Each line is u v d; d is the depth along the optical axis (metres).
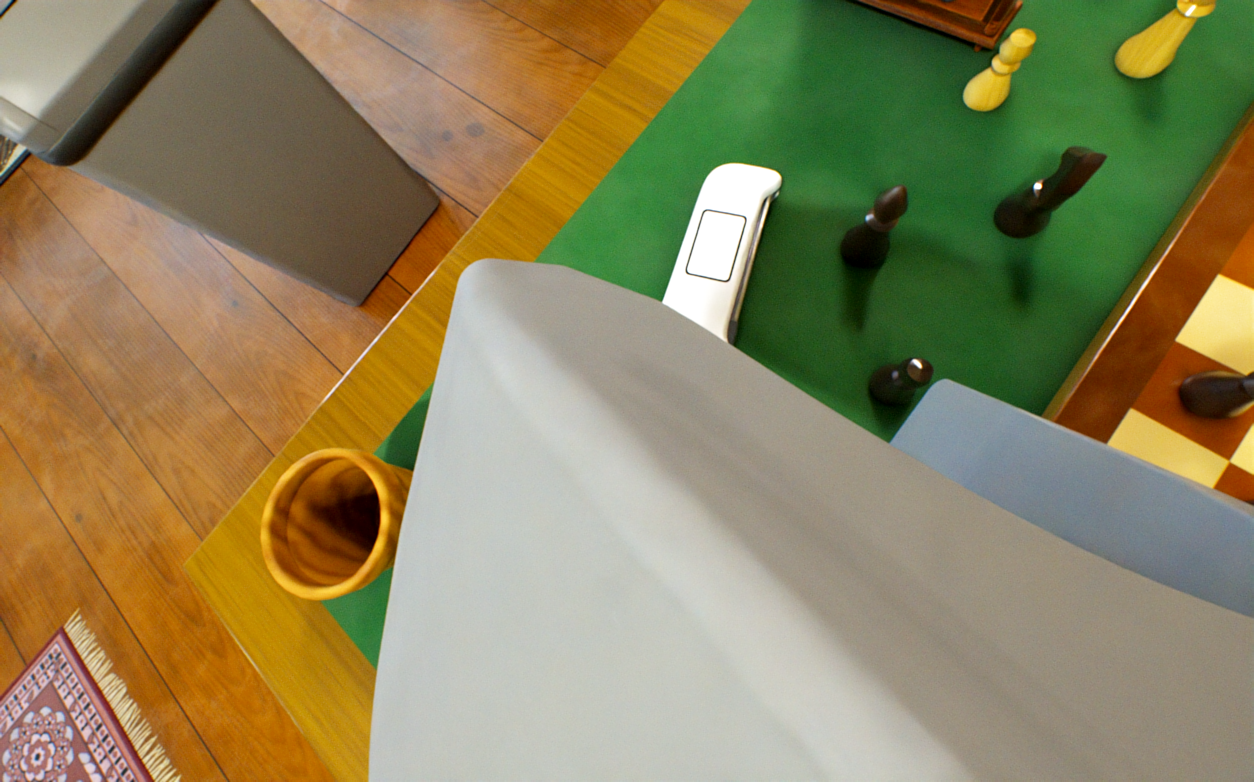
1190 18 0.268
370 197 1.099
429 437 0.068
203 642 1.134
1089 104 0.301
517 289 0.056
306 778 1.022
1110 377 0.255
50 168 1.616
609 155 0.358
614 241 0.341
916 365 0.245
